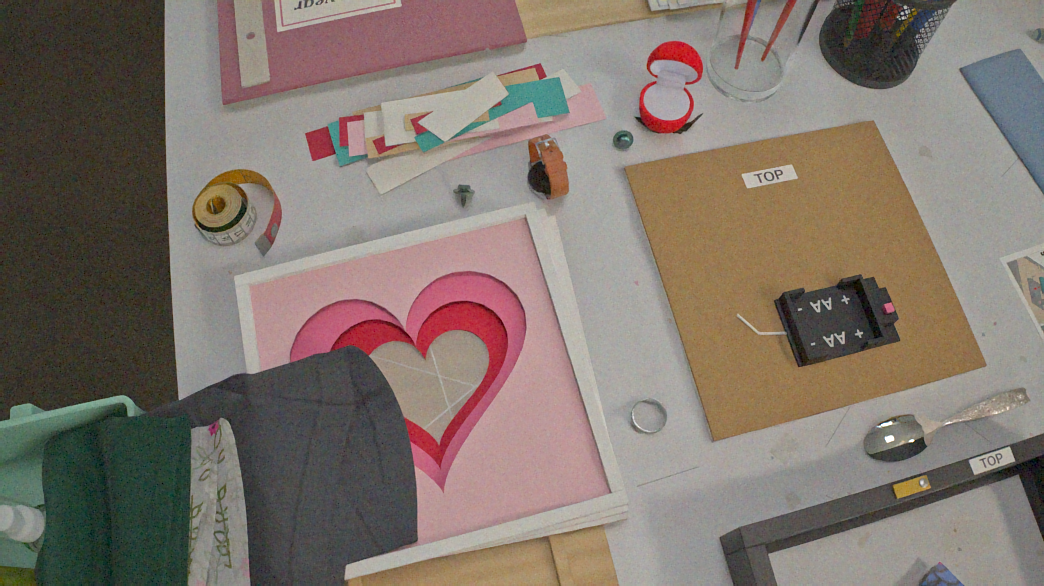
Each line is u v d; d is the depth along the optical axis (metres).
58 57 1.627
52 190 1.492
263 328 0.488
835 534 0.462
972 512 0.465
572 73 0.595
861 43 0.605
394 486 0.449
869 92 0.590
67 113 1.566
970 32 0.616
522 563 0.455
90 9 1.681
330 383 0.463
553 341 0.484
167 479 0.468
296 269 0.498
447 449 0.465
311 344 0.491
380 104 0.585
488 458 0.457
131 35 1.645
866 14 0.579
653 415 0.493
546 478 0.452
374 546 0.432
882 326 0.493
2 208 1.478
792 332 0.501
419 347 0.496
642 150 0.568
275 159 0.567
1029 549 0.455
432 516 0.444
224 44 0.592
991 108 0.583
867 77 0.582
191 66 0.603
